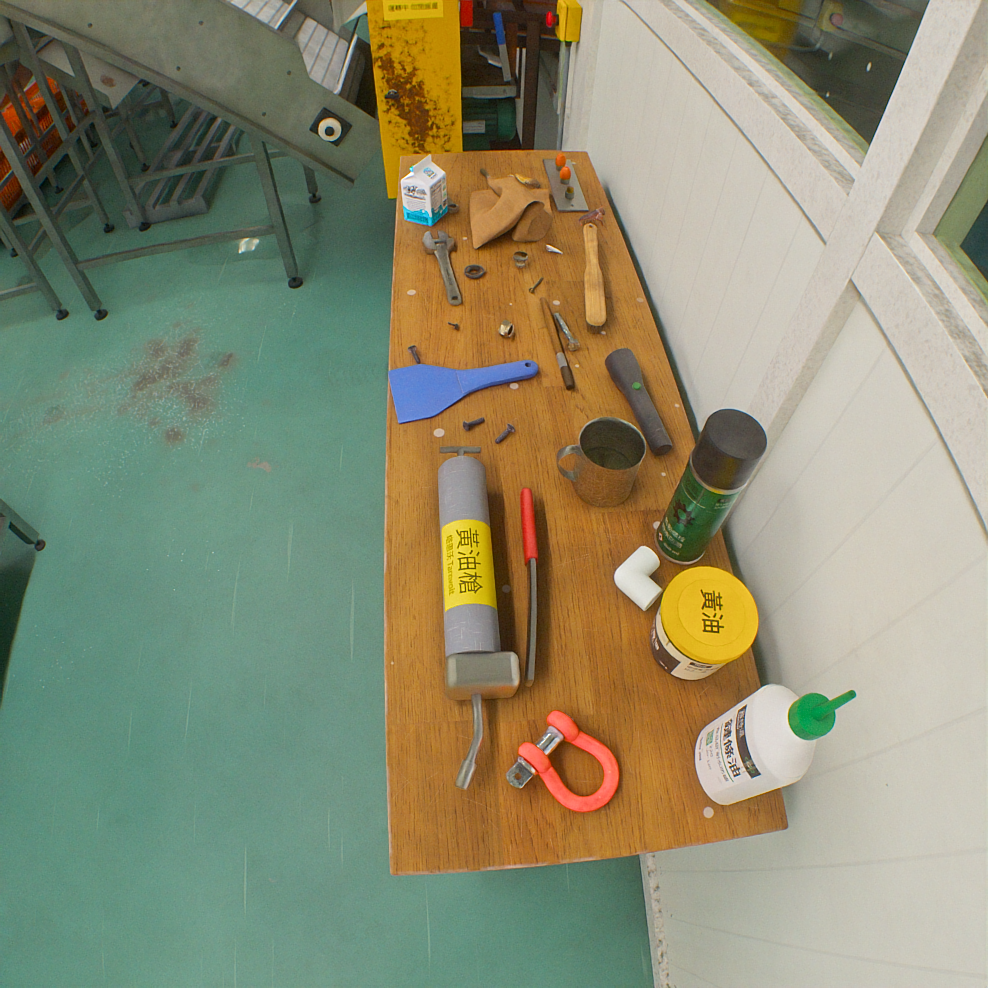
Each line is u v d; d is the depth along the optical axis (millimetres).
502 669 599
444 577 652
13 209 2442
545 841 574
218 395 1884
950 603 399
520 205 926
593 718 630
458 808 587
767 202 592
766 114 518
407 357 858
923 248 381
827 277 480
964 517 378
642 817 584
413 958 1187
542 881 1266
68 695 1424
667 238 916
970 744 375
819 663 599
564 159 1087
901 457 445
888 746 479
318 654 1495
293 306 2081
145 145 2849
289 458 1764
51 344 2042
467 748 615
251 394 1883
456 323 877
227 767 1362
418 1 1142
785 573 665
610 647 665
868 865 498
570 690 643
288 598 1561
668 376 849
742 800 590
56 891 1199
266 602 1555
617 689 644
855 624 530
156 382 1920
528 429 798
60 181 2728
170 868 1248
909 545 445
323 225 2330
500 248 984
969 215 378
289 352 1969
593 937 1210
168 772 1349
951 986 363
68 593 1557
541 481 761
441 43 1247
